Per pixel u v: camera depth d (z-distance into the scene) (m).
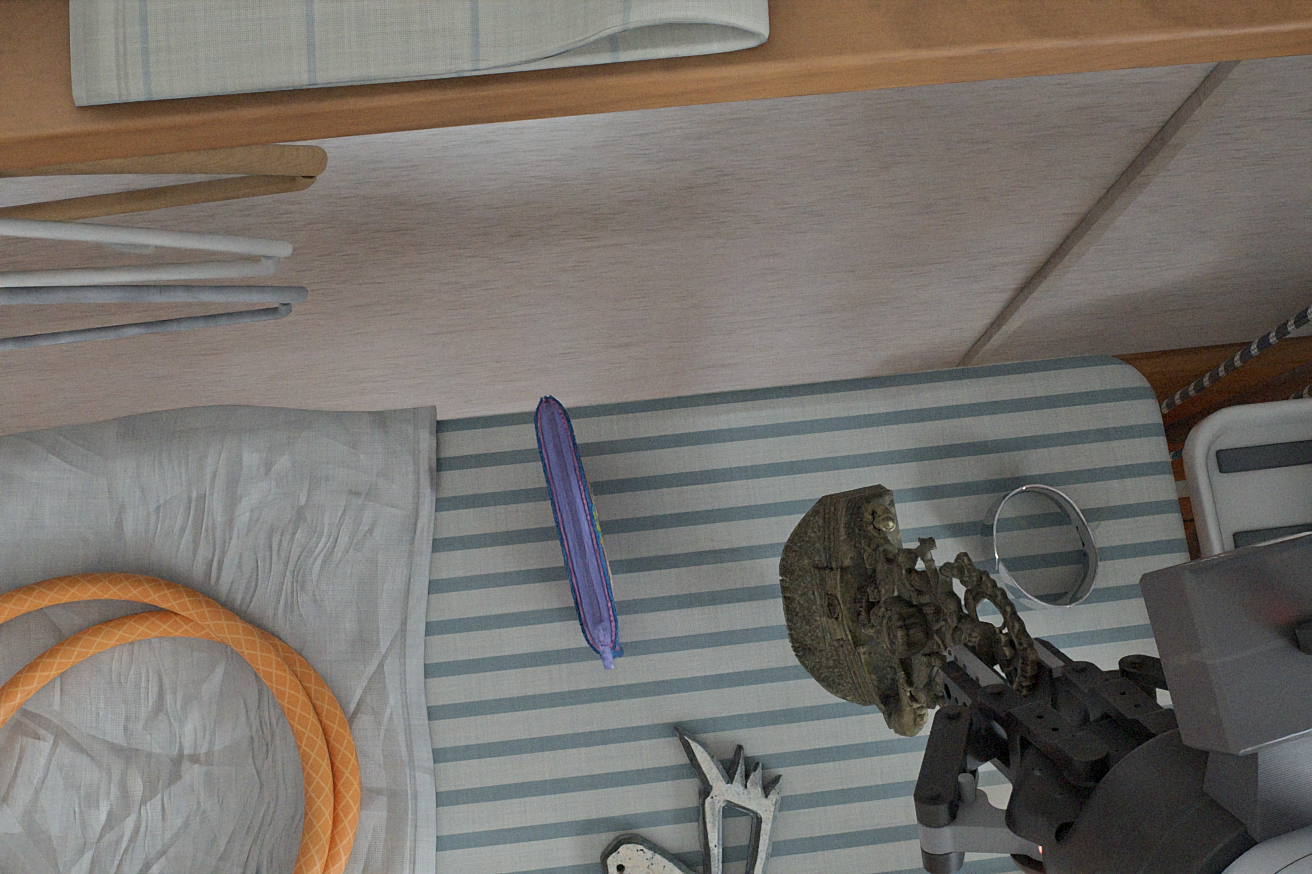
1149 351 1.425
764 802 0.620
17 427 1.214
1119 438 0.679
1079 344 1.360
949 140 0.818
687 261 0.981
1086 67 0.389
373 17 0.359
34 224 0.551
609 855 0.612
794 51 0.370
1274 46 0.388
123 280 0.612
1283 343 1.437
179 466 0.656
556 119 0.731
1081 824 0.322
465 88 0.364
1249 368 1.471
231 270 0.613
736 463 0.669
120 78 0.352
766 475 0.668
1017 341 1.319
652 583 0.654
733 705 0.641
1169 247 1.077
